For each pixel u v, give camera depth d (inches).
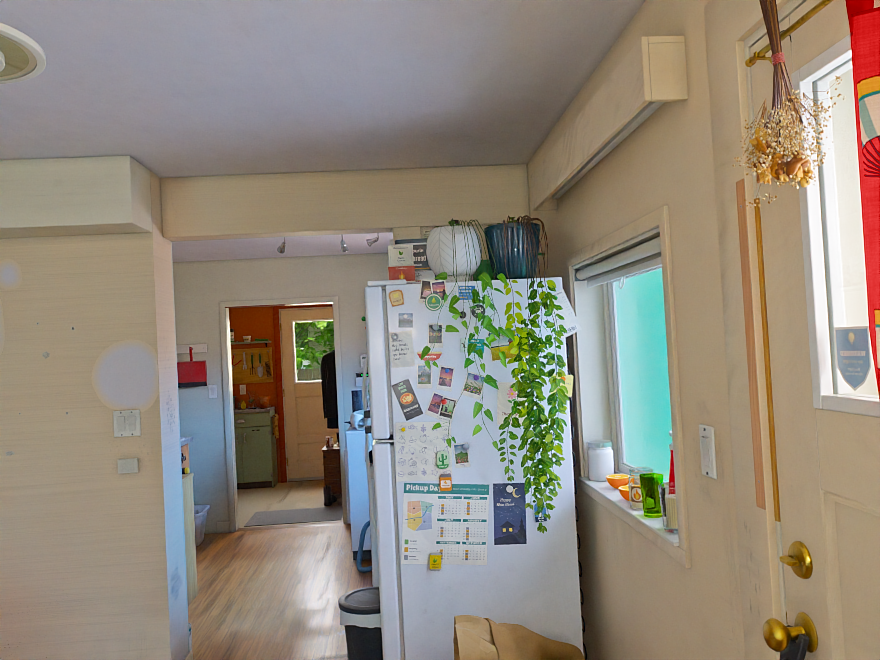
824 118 43.18
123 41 75.98
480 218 136.71
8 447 124.64
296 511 272.68
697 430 65.85
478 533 100.06
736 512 57.66
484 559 100.00
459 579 99.73
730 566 60.62
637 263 84.81
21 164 116.62
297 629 156.35
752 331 53.46
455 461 100.15
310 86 91.64
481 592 99.87
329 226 134.86
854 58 39.49
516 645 90.18
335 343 250.60
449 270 102.99
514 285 101.44
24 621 123.95
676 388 69.51
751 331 53.61
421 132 113.79
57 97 90.78
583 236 100.64
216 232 133.50
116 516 125.44
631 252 82.02
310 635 152.64
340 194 135.17
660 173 71.48
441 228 103.17
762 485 53.17
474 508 100.13
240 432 323.81
